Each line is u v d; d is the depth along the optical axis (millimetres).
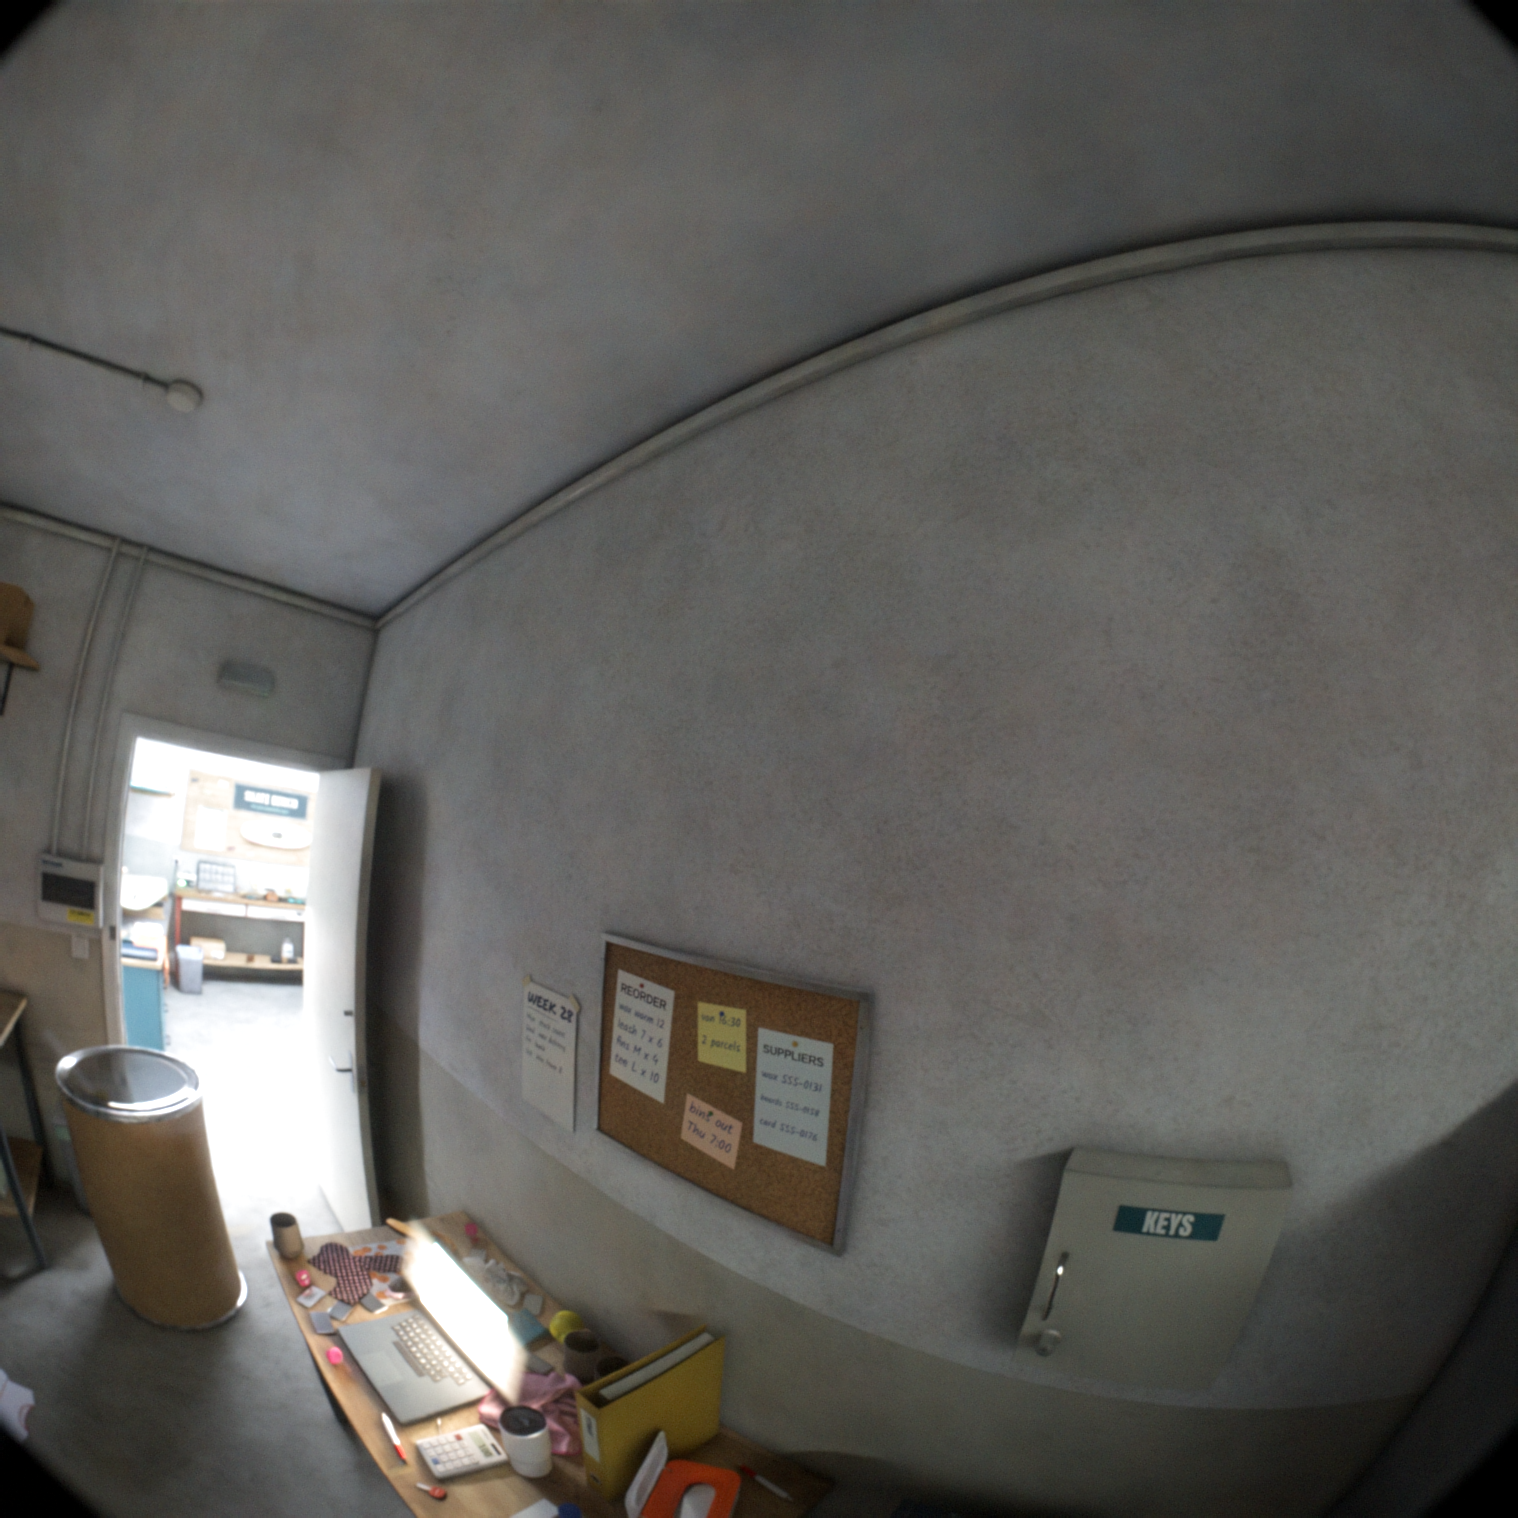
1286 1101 416
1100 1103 549
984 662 753
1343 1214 319
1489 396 305
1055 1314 438
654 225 751
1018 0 308
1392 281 383
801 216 728
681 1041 930
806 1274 704
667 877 1033
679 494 1230
